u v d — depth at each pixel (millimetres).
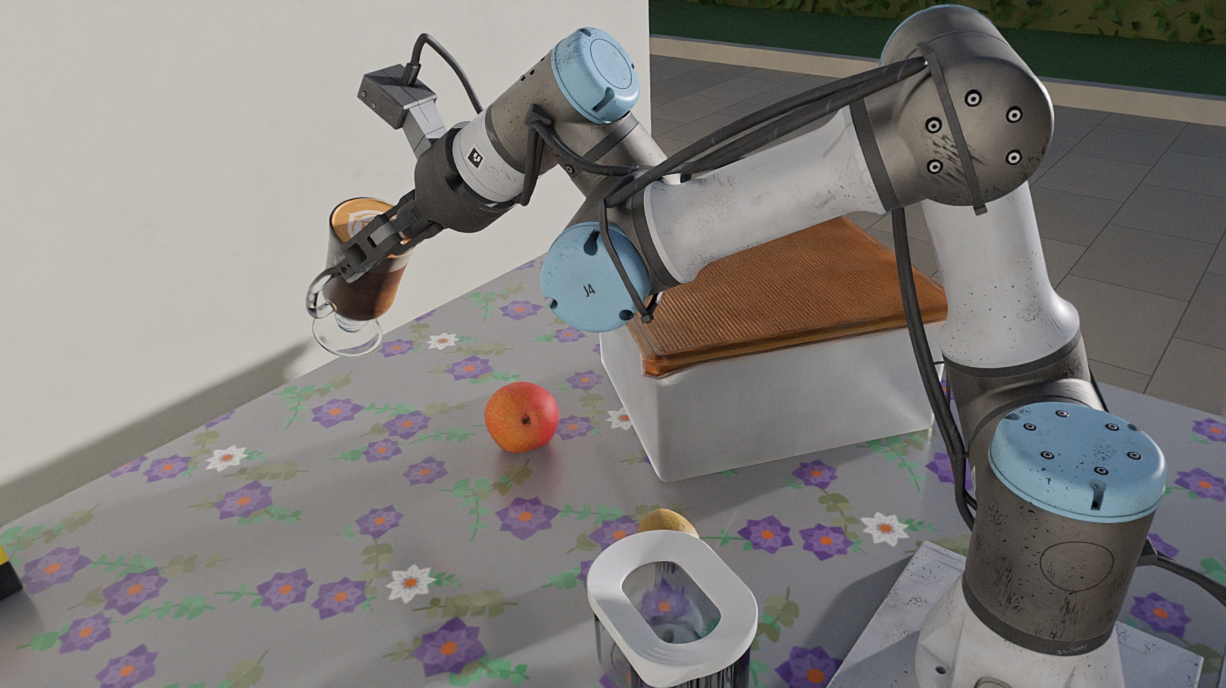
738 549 721
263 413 928
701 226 472
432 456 850
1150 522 469
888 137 422
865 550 715
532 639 646
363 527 762
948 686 557
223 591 701
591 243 481
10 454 940
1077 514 454
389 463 843
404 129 648
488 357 1015
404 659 634
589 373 976
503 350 1029
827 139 444
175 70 959
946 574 672
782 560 708
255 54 1024
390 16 1152
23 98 855
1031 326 547
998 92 396
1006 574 500
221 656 643
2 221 871
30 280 906
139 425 1045
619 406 915
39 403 948
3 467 939
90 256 946
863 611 658
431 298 1356
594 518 762
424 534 752
